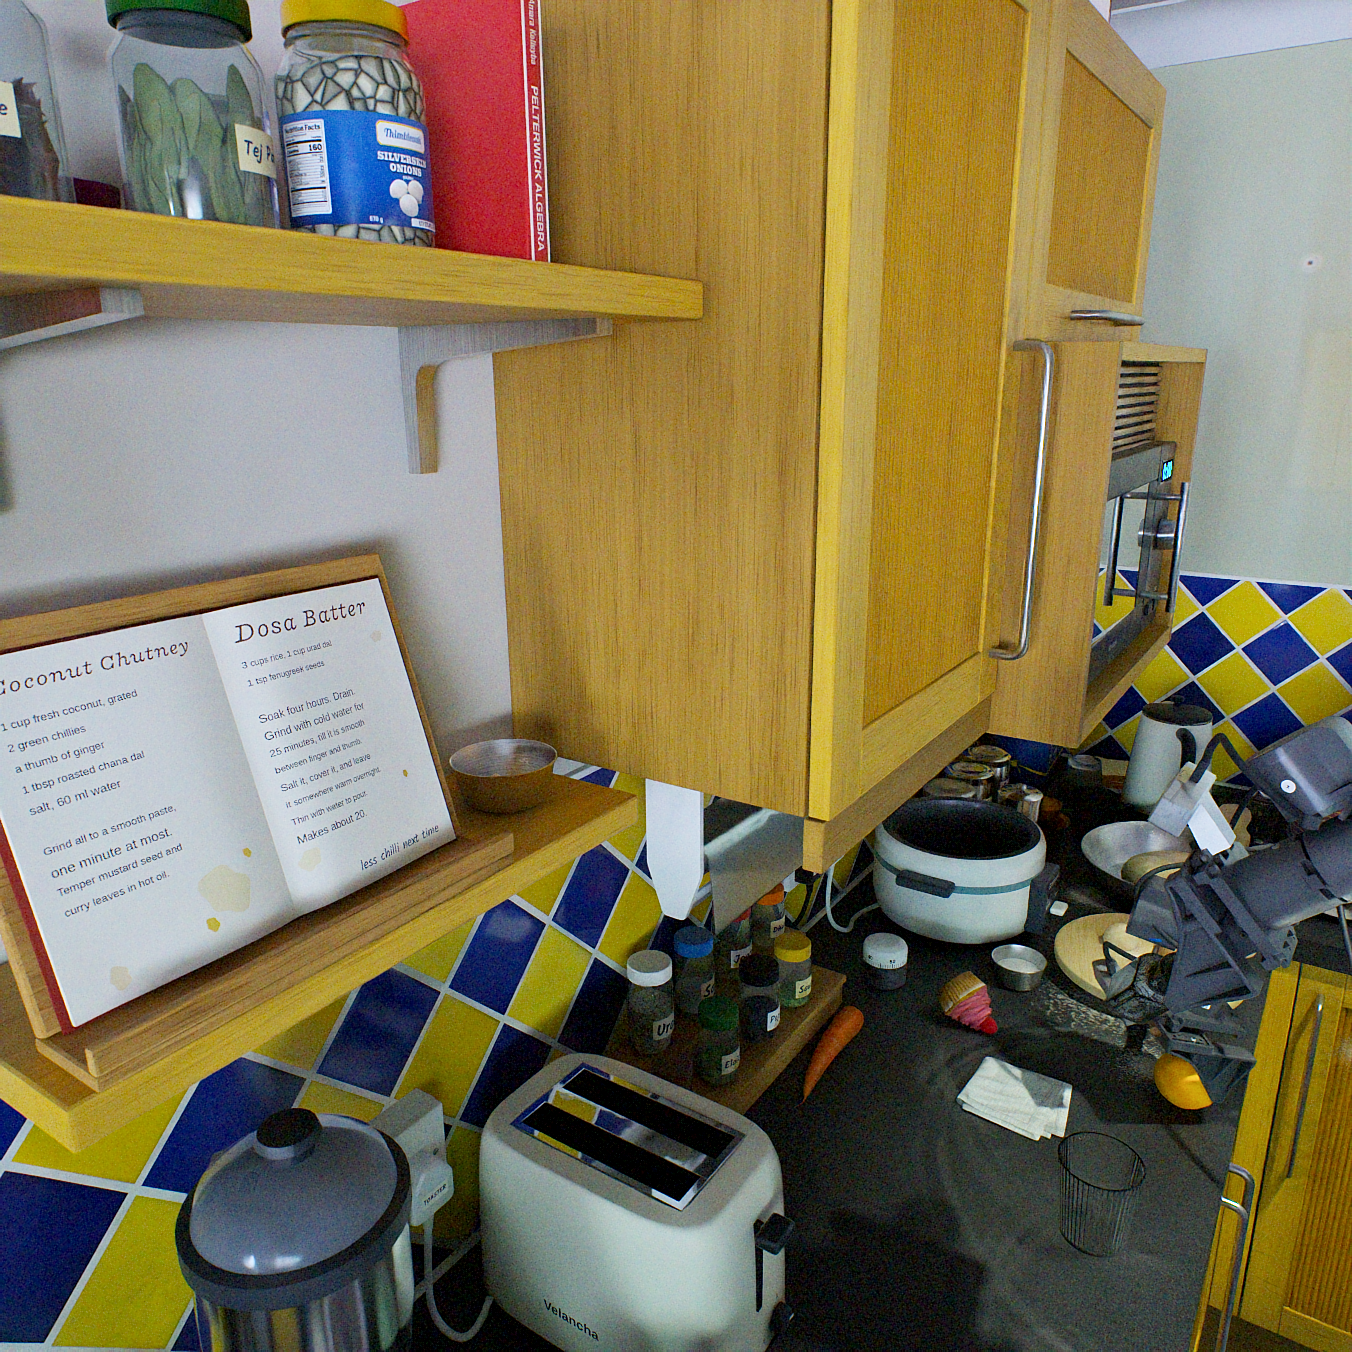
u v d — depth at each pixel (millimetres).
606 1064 1002
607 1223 835
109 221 394
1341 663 1989
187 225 419
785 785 826
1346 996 1570
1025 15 918
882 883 1596
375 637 728
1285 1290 1730
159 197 500
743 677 824
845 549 763
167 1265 749
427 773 746
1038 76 959
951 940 1534
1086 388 1022
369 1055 884
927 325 840
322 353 752
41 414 602
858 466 760
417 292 520
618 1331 854
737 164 725
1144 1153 1146
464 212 715
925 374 851
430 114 712
